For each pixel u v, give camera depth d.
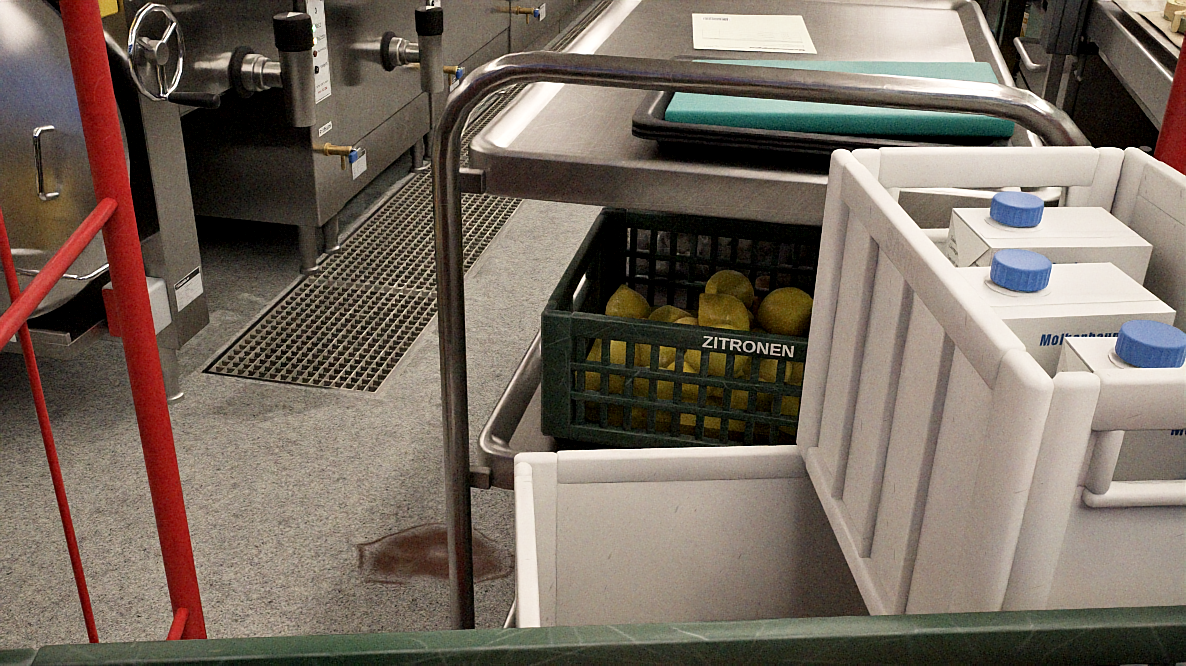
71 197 1.899
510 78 0.920
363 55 2.832
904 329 0.604
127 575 1.789
